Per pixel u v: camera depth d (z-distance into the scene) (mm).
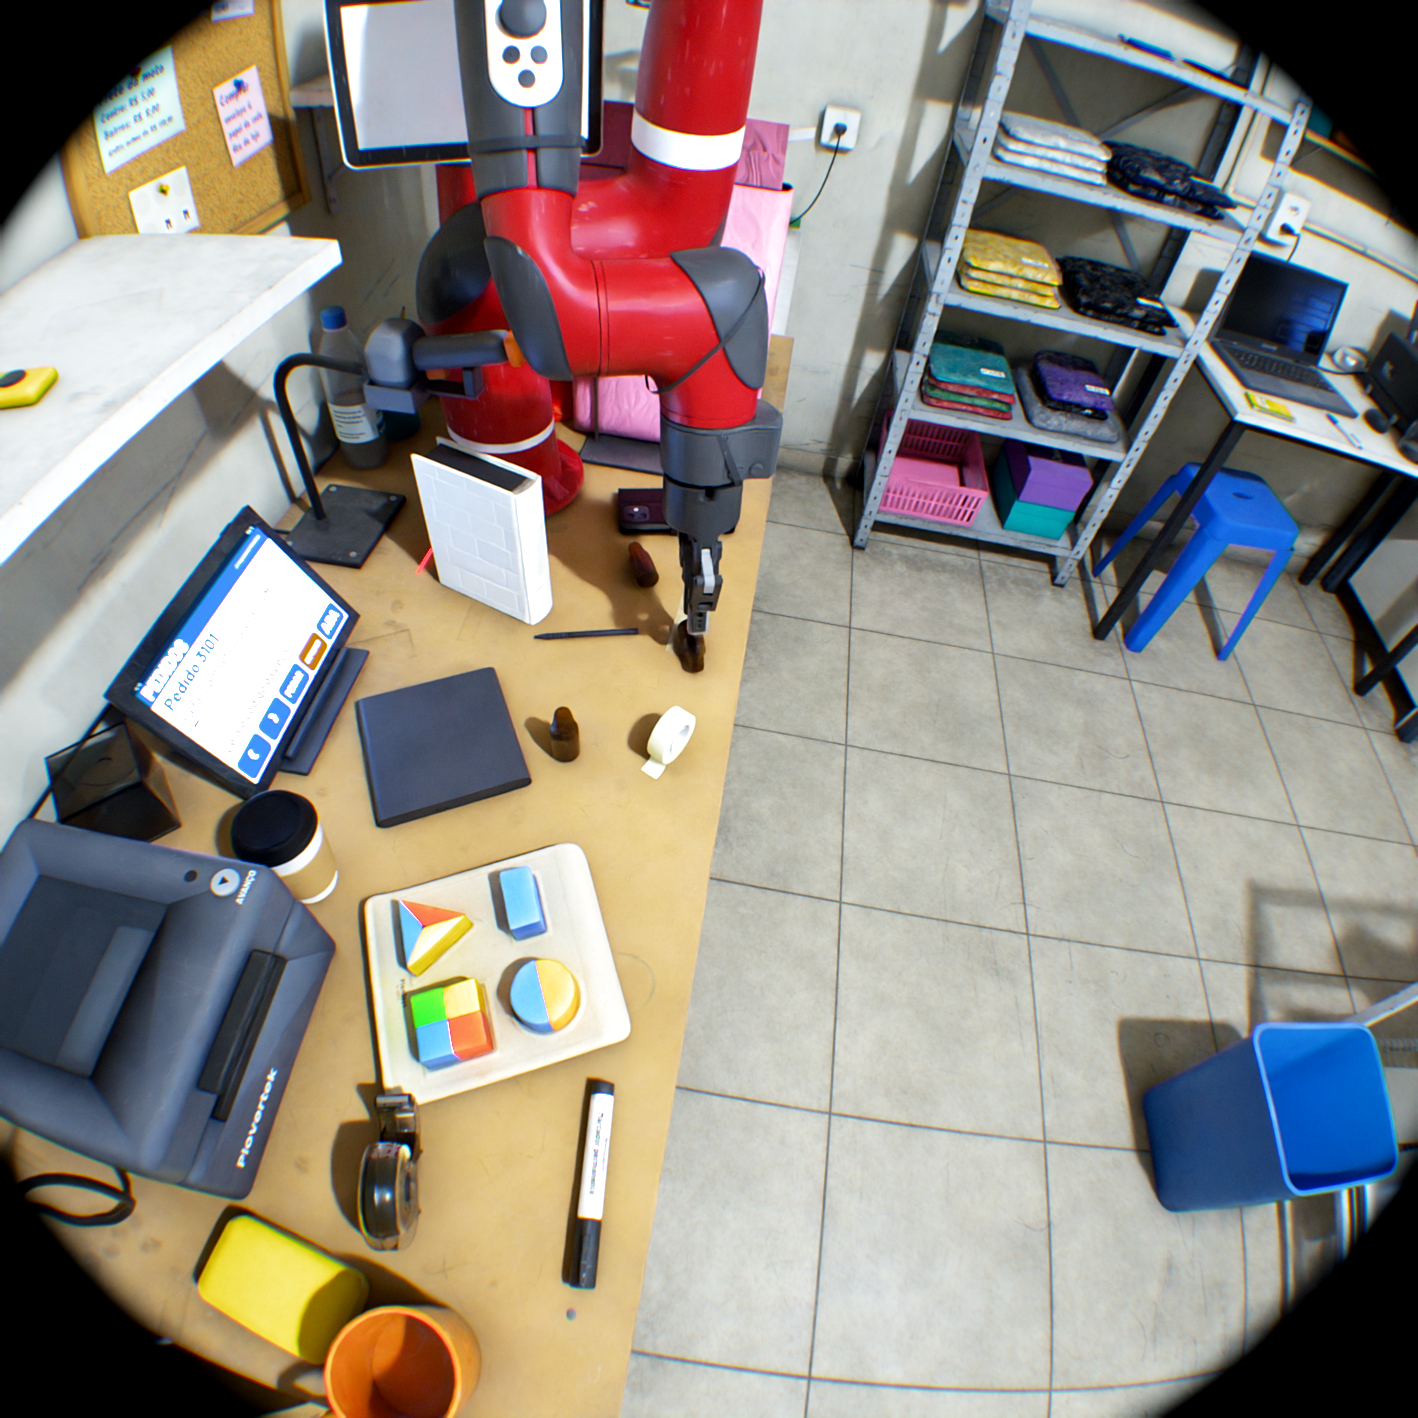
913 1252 1113
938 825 1634
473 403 836
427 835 661
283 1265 422
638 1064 558
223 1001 422
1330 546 2246
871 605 2066
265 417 854
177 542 749
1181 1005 1413
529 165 468
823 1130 1225
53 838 463
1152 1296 1075
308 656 725
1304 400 1555
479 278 671
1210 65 1397
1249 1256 1110
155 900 447
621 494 972
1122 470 1877
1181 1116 1160
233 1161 438
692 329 538
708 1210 1132
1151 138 1564
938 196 1759
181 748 586
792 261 1687
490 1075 530
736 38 551
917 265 1874
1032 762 1771
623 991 592
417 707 727
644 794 710
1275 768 1837
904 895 1519
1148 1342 1025
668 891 650
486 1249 469
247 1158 456
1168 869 1615
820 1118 1237
